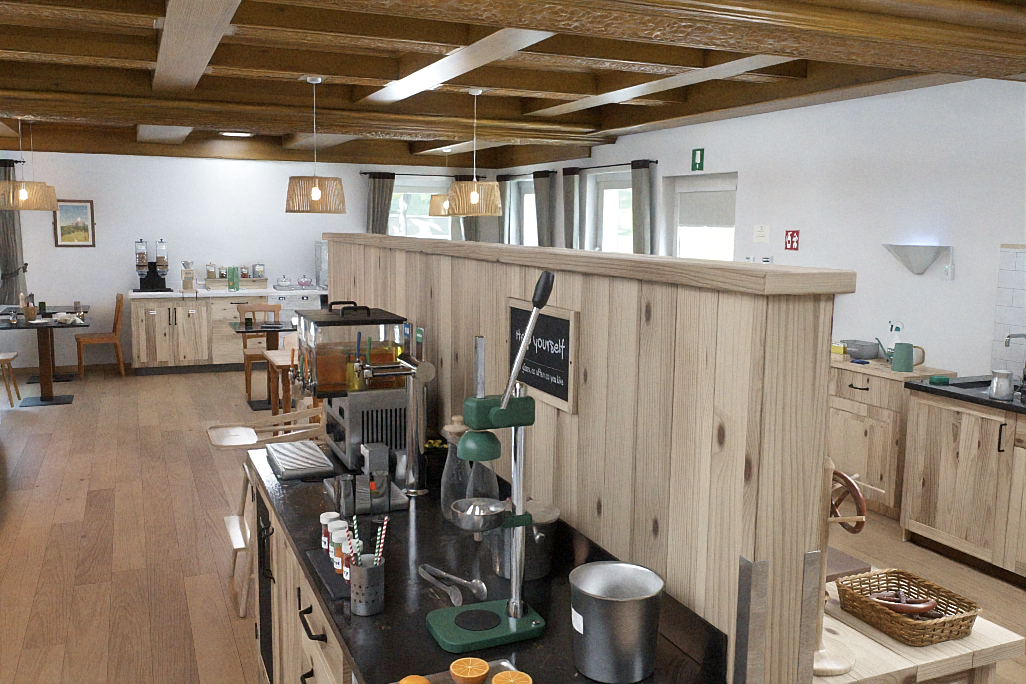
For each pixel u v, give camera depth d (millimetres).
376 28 4757
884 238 5729
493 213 6627
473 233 11502
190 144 10081
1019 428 4228
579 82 6792
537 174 10178
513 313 2462
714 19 3386
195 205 10213
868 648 1900
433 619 1826
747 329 1544
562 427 2231
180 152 10050
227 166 10296
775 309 1505
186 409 8050
